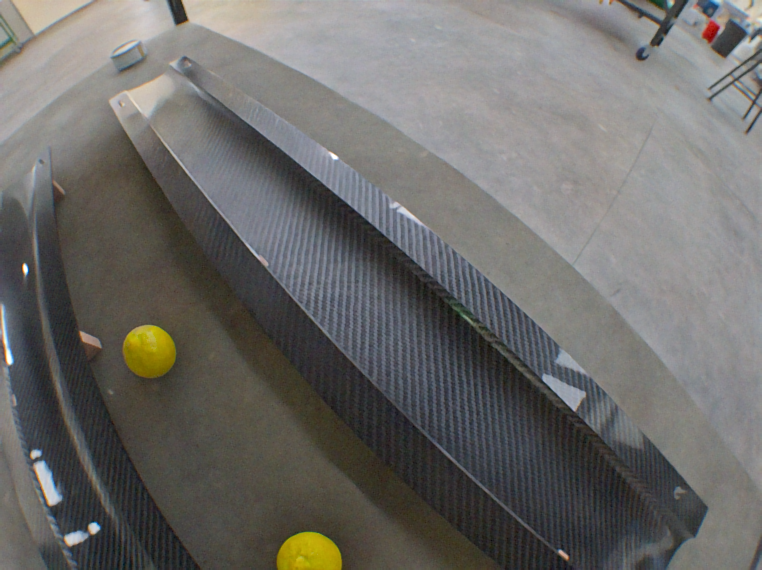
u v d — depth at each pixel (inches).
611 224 32.68
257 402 12.59
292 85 21.94
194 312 14.16
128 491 8.90
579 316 14.42
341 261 13.96
